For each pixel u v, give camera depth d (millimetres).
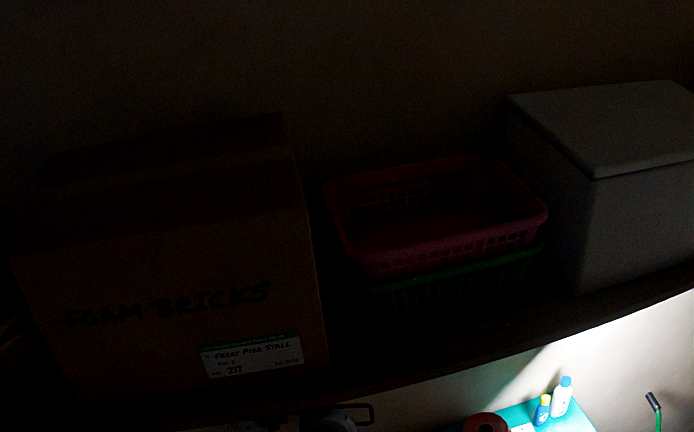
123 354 737
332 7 980
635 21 1180
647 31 1203
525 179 1088
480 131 1197
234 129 918
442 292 925
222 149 854
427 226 1076
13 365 718
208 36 936
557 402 1623
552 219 1003
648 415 2172
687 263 1026
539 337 894
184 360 769
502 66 1138
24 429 678
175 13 897
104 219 690
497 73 1142
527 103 1071
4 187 917
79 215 701
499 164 1058
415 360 867
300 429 1362
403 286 874
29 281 638
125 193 749
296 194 728
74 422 720
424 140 1167
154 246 670
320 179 1138
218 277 717
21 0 765
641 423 2188
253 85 1005
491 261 905
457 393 1606
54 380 795
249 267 722
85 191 758
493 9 1071
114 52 890
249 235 700
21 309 708
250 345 785
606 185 861
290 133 1072
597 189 860
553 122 992
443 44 1077
